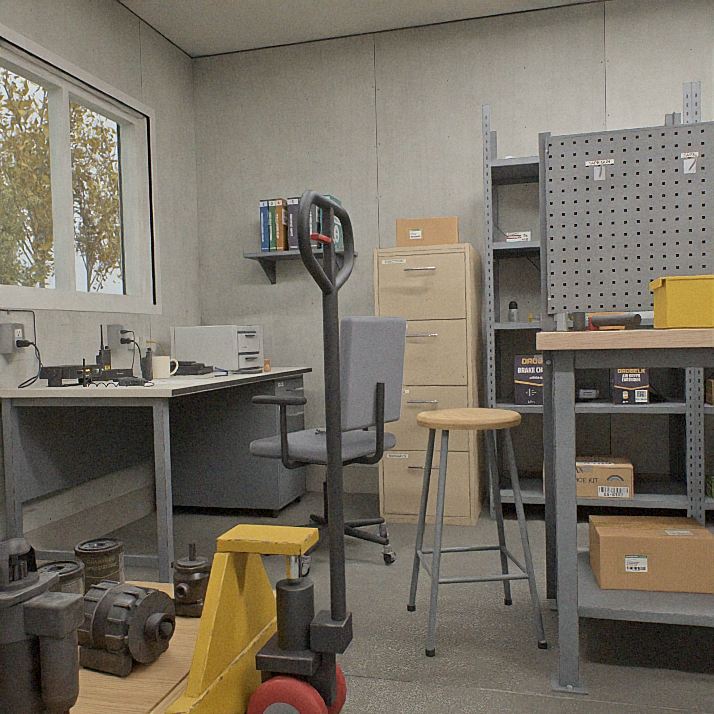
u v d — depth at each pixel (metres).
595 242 2.258
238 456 3.521
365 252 3.966
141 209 3.745
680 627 2.108
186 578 1.898
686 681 1.786
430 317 3.286
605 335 1.666
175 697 1.498
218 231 4.192
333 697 1.529
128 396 2.458
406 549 2.944
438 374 3.287
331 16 3.704
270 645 1.546
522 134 3.722
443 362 3.279
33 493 2.746
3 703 1.328
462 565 2.723
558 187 2.280
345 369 2.586
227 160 4.160
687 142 2.177
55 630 1.316
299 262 4.069
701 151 2.168
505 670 1.869
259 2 3.529
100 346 2.976
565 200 2.276
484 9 3.669
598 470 3.245
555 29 3.659
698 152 2.170
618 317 1.849
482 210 3.790
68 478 2.948
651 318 3.150
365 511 3.598
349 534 2.843
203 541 3.138
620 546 1.910
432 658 1.949
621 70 3.585
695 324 1.711
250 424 3.498
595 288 2.263
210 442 3.558
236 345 3.570
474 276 3.426
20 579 1.368
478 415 2.067
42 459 2.799
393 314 3.331
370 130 3.932
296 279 4.078
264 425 3.479
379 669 1.893
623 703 1.690
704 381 3.541
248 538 1.521
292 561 1.531
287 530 1.576
